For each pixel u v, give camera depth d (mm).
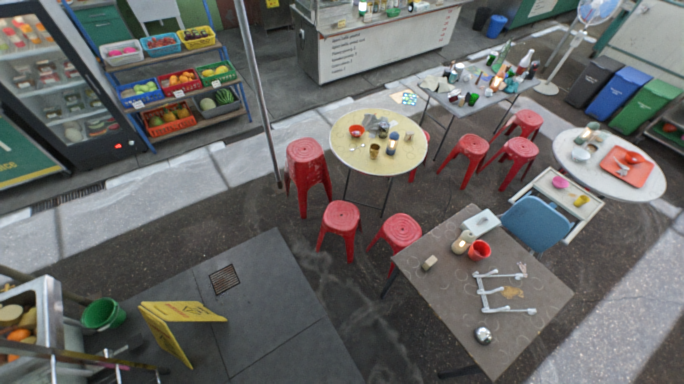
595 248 2575
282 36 4764
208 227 2512
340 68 3765
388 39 3869
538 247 1906
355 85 3983
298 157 2130
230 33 4738
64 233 2410
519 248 1702
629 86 3337
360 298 2202
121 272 2233
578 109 3894
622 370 1989
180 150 3061
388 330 2072
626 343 2098
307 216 2632
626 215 2822
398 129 2314
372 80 4082
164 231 2467
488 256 1659
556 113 3812
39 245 2334
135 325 2008
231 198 2713
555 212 1695
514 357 1345
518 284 1565
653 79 3410
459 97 2516
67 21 2288
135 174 2832
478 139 2730
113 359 1369
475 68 2969
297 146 2198
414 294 2241
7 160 2340
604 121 3756
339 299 2187
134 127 2840
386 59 4115
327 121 3476
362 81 4053
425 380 1895
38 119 2280
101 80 2443
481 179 3019
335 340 2012
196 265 2294
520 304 1498
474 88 2740
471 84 2781
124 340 1948
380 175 2007
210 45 2870
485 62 3061
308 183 2301
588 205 1934
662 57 3275
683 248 2620
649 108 3273
